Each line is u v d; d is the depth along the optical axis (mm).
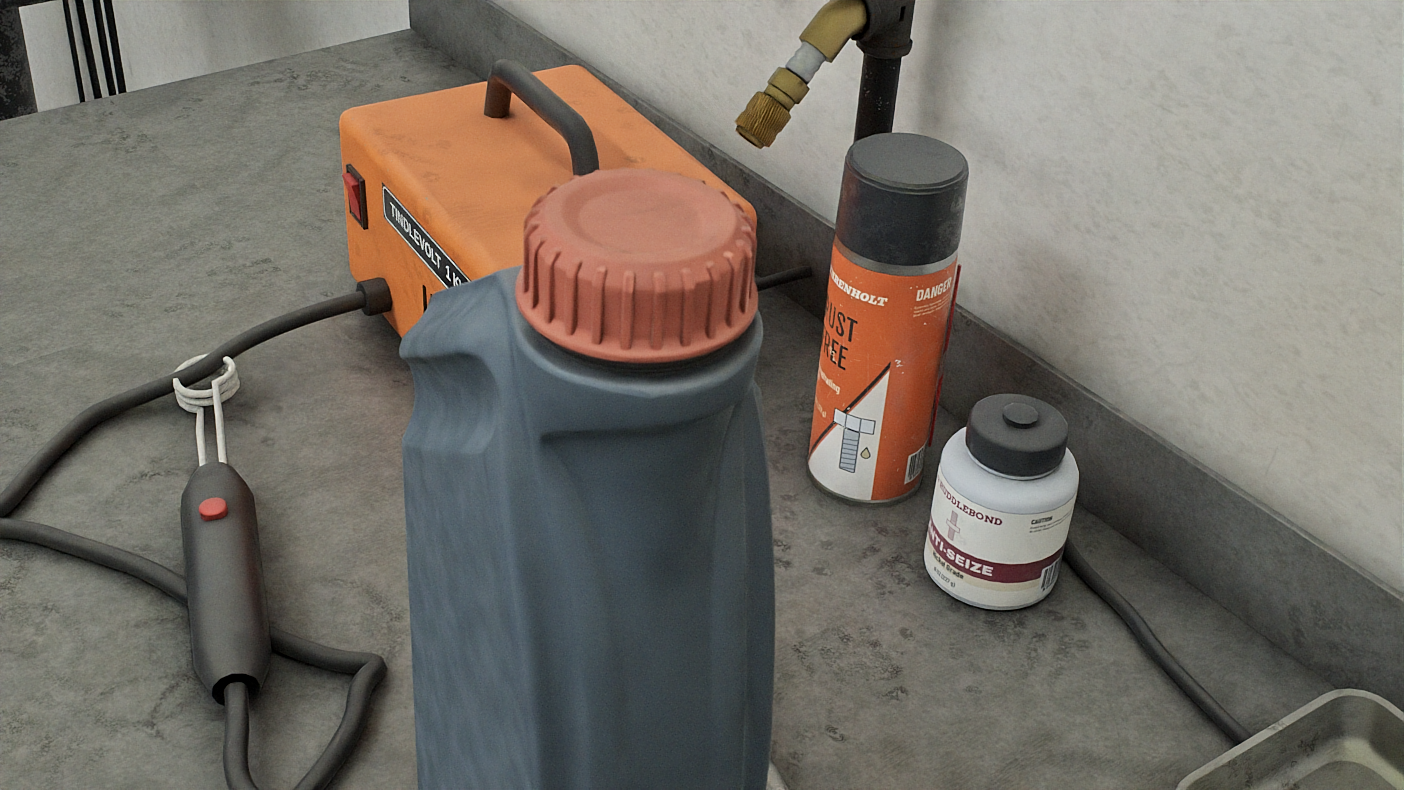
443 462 536
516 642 505
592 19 1230
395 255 990
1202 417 875
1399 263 753
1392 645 801
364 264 1046
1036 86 897
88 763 755
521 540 492
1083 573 889
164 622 831
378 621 840
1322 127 763
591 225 459
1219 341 850
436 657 607
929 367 893
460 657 568
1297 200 786
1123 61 844
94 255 1109
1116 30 841
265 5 1723
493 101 1006
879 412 898
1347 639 822
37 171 1197
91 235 1129
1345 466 811
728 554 514
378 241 1010
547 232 453
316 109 1300
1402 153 735
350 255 1067
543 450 481
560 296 450
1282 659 852
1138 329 892
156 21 2012
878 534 916
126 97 1300
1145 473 897
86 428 948
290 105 1304
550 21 1279
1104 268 898
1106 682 832
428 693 635
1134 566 906
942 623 861
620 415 456
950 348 994
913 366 884
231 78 1337
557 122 933
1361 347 783
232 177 1205
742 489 514
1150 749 797
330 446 954
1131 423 894
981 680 828
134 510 900
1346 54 742
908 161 844
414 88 1340
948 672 832
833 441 921
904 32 920
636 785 533
